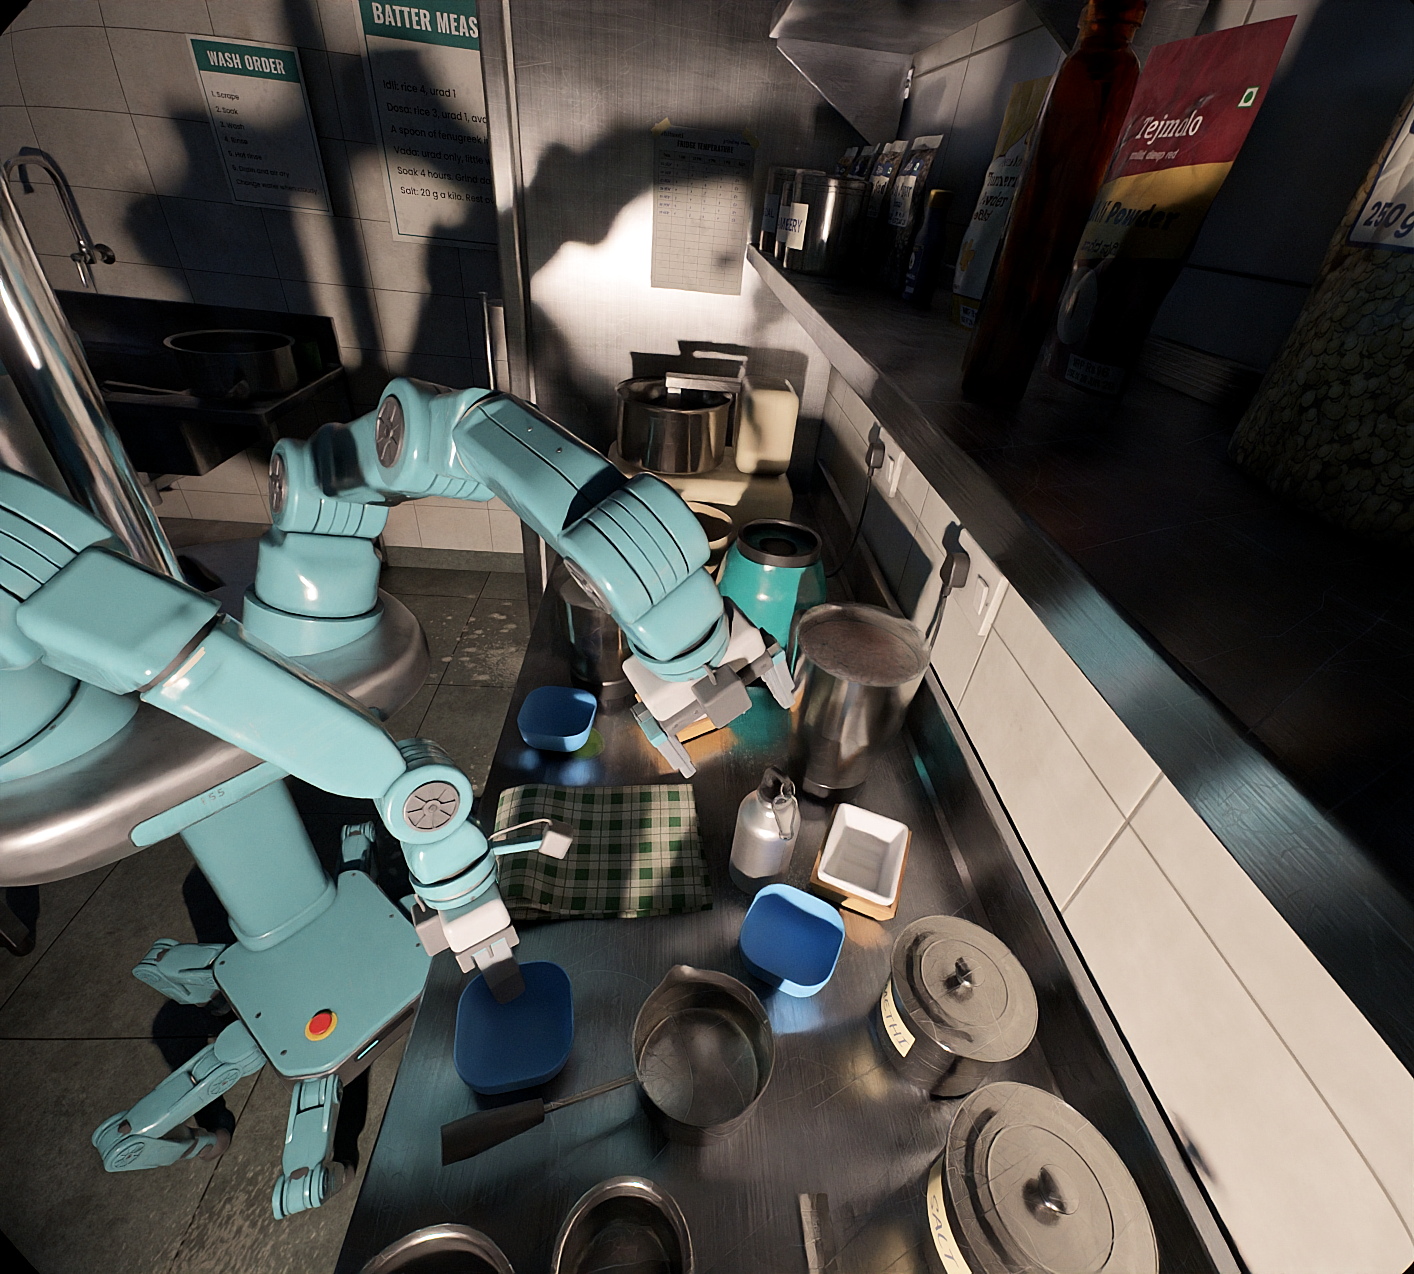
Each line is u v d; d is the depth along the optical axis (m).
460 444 0.458
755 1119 0.560
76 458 0.575
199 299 2.198
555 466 0.404
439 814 0.499
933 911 0.742
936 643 0.963
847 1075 0.595
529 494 0.396
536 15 1.215
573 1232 0.436
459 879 0.522
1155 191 0.414
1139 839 0.549
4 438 0.672
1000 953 0.599
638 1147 0.536
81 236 2.010
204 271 2.152
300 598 0.758
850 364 0.538
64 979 1.376
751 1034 0.605
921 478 1.047
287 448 0.717
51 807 0.588
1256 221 0.469
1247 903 0.449
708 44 1.250
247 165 1.982
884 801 0.871
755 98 1.300
